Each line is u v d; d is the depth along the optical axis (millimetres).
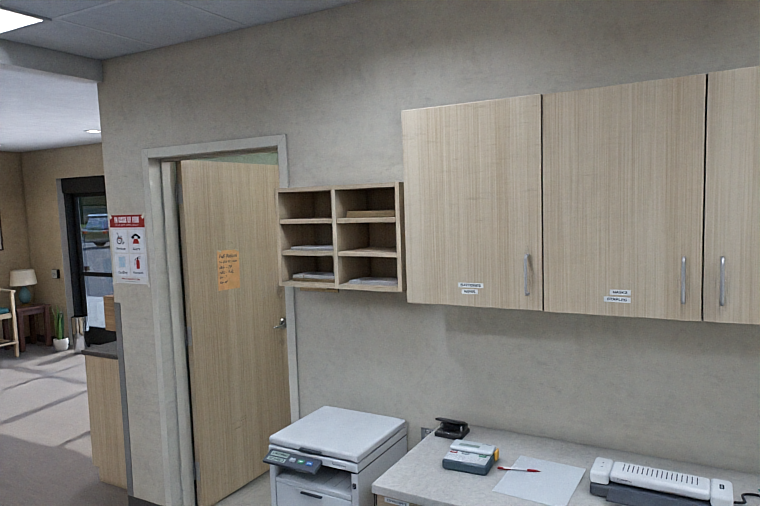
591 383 2191
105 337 8028
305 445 2259
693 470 1989
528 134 1883
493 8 2235
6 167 8144
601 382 2173
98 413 3992
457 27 2311
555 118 1837
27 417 5375
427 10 2366
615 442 2170
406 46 2426
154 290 3319
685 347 2025
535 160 1880
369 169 2569
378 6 2471
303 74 2691
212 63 2955
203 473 3567
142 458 3532
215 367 3635
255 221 3929
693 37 1926
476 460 2017
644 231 1744
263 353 4021
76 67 3232
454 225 2039
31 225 8343
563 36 2121
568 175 1835
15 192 8249
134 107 3267
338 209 2368
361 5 2510
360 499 2166
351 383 2729
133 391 3514
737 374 1958
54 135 6591
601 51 2064
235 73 2889
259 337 3983
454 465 2027
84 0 2410
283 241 2524
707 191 1656
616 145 1759
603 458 1921
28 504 3780
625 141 1746
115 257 3474
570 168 1830
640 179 1736
